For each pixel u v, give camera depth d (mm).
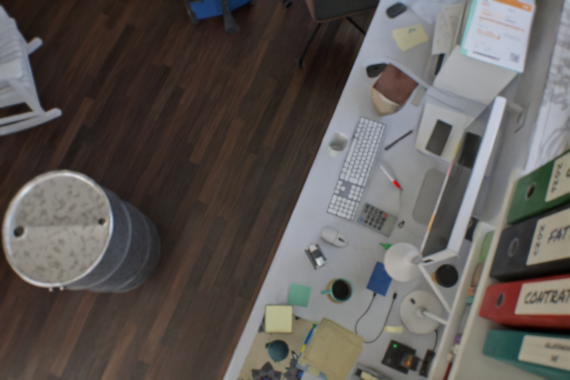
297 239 1766
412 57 1961
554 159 632
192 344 2391
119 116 2716
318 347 1656
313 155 2649
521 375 668
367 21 2872
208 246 2521
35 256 1794
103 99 2745
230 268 2491
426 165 1838
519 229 656
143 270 2346
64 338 2396
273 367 1646
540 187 645
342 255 1750
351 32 2852
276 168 2630
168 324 2417
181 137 2680
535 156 1438
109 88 2763
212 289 2463
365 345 1667
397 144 1861
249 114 2714
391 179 1813
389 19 2009
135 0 2922
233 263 2497
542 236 576
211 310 2435
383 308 1700
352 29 2857
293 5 2903
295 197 2588
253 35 2848
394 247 1443
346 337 1668
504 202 750
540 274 577
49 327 2410
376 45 1975
